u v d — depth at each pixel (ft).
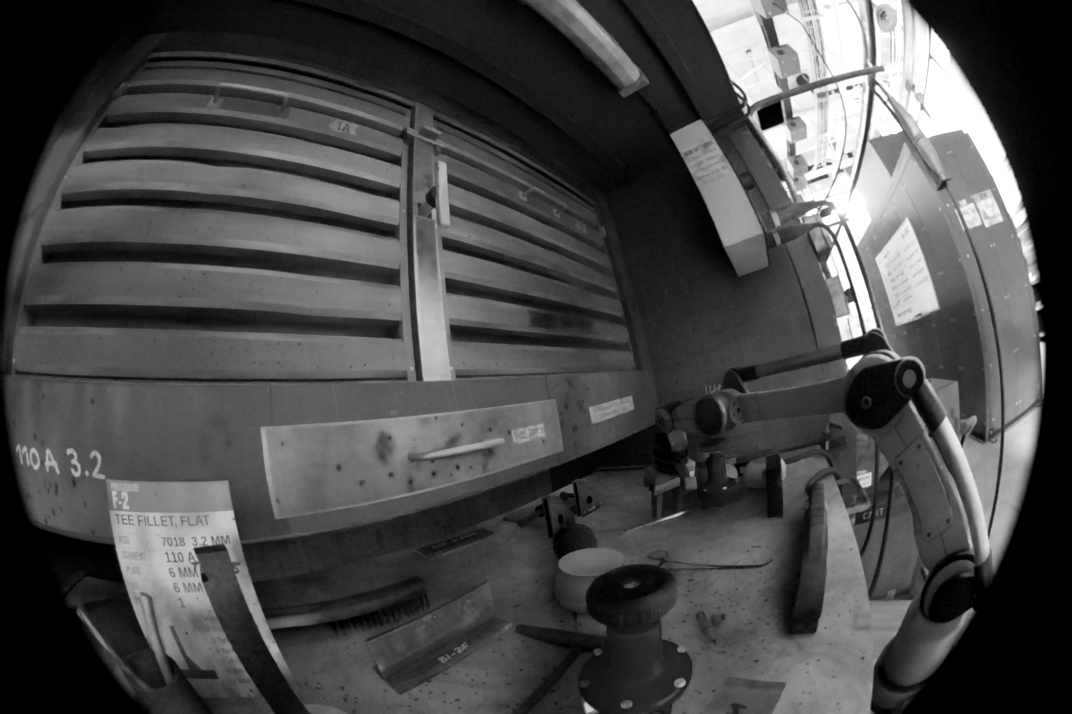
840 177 15.714
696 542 1.201
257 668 0.235
